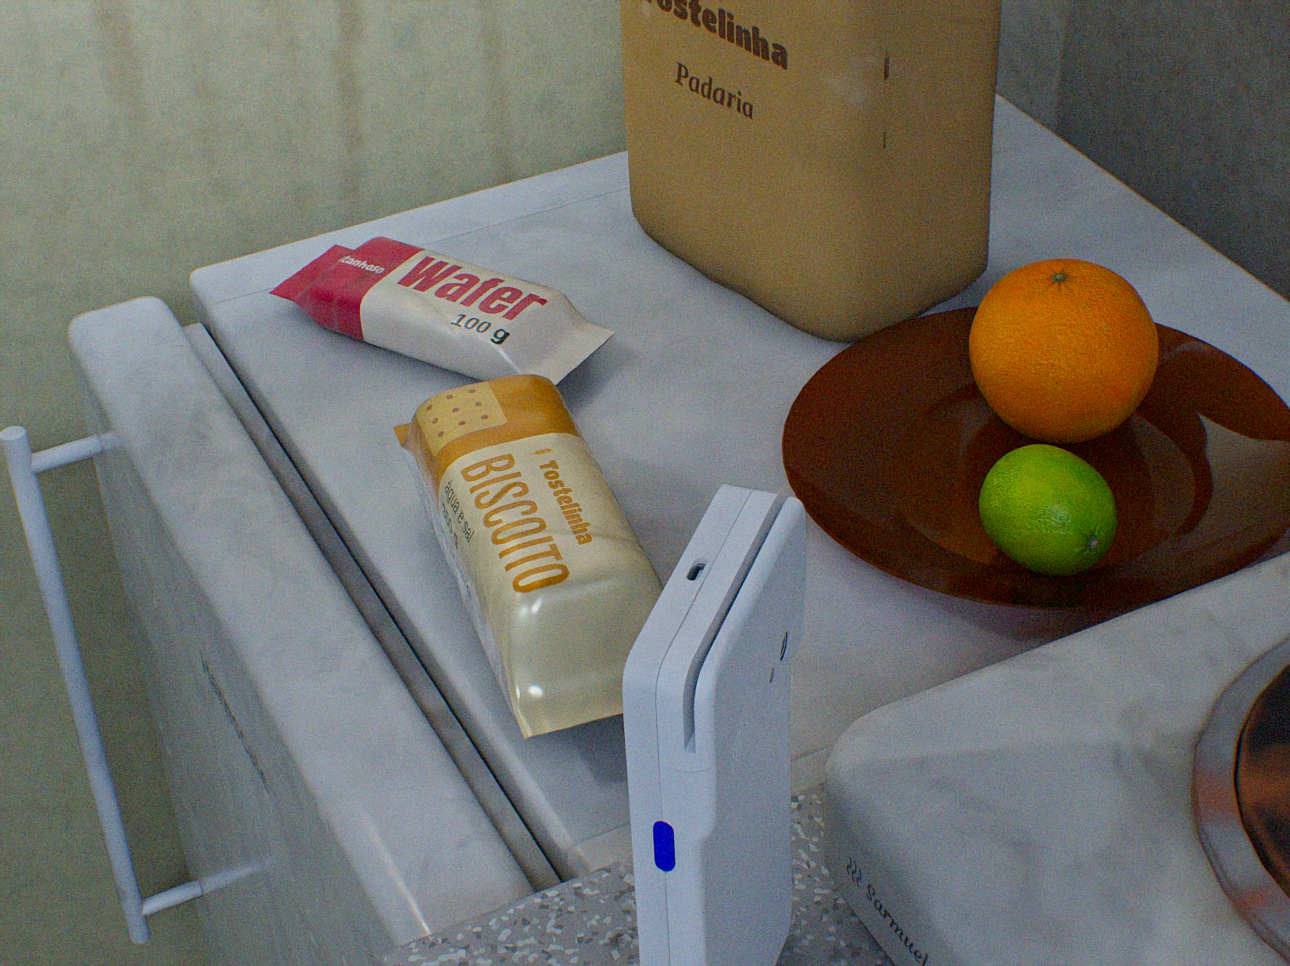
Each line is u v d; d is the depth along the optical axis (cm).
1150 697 68.5
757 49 98.1
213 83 111.4
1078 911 61.8
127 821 133.2
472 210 115.2
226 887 116.8
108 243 113.3
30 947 134.9
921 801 65.4
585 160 123.4
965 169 101.8
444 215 115.0
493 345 100.6
